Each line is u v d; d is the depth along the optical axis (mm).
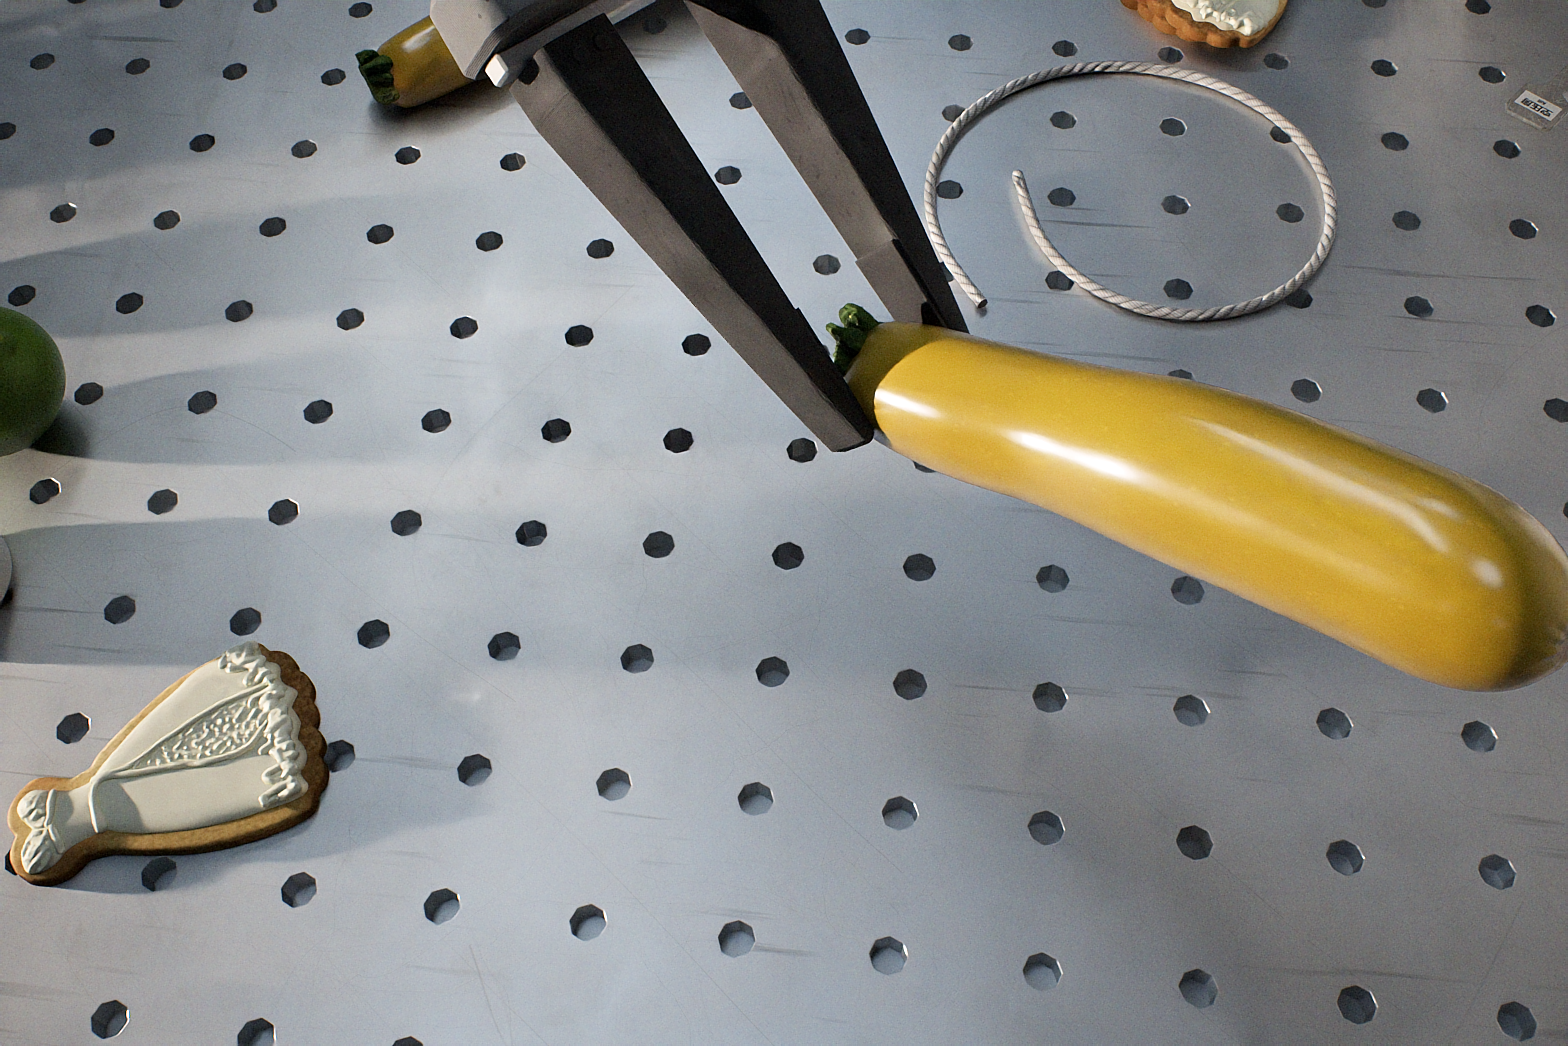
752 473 598
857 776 528
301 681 548
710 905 505
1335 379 615
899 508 588
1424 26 728
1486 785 519
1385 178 674
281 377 632
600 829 521
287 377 631
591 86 352
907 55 727
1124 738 533
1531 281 640
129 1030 488
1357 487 285
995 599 565
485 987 493
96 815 517
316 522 592
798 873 510
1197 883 504
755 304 368
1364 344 624
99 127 717
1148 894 503
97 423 621
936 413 360
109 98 728
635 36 740
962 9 743
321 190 690
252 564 582
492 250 683
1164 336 629
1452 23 728
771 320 370
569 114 356
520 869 514
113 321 651
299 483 602
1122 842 513
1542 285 639
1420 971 486
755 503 591
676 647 558
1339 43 723
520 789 529
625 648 558
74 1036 487
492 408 619
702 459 603
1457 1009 479
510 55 354
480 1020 487
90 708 551
